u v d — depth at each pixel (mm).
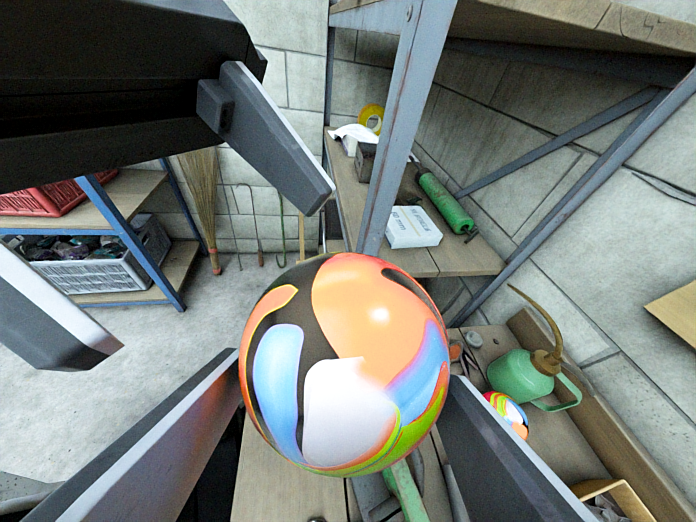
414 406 57
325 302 59
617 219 369
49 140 66
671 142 314
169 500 50
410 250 540
